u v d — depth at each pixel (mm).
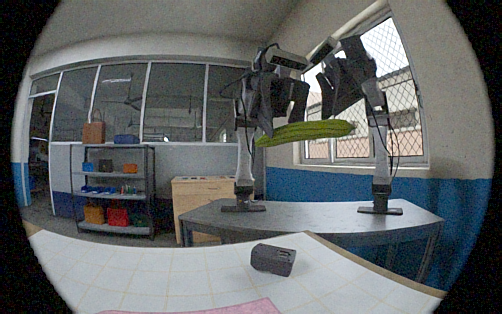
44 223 1185
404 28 666
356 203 755
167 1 1630
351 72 321
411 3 536
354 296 178
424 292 115
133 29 1997
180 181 1869
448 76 475
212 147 2608
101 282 167
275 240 419
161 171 2349
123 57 2087
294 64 330
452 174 496
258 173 2816
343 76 314
